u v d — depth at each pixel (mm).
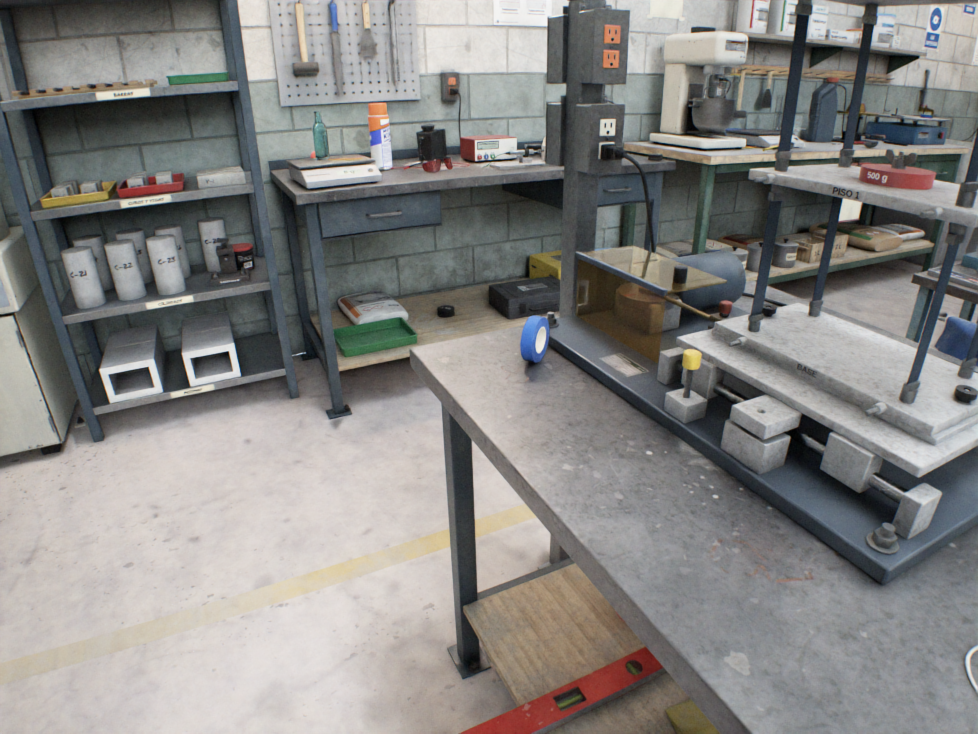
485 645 1116
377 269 2809
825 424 601
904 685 417
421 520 1740
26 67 1911
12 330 1811
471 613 1184
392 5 2323
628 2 2804
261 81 2279
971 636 451
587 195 1113
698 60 2686
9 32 1818
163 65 2105
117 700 1200
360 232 2032
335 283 2747
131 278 2024
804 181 612
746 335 738
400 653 1327
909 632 460
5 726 1124
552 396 835
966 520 551
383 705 1209
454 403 834
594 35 937
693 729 938
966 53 4096
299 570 1561
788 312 809
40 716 1152
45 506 1789
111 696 1208
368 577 1539
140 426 2229
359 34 2345
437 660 1310
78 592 1473
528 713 964
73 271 1923
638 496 634
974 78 4255
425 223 2121
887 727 389
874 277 3782
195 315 2525
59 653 1300
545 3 2631
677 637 470
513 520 1734
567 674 1054
